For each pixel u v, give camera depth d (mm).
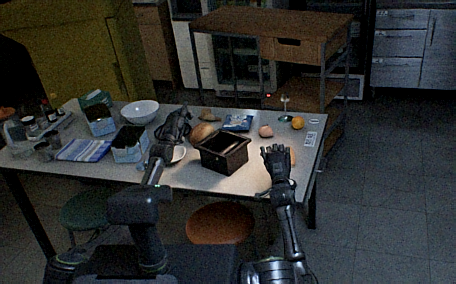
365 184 2925
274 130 2105
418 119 3605
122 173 1885
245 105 4048
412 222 2587
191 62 4214
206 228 1975
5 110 1954
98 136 2178
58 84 2721
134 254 1017
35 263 2522
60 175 1917
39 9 2427
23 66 5032
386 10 3412
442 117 3605
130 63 2764
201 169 1868
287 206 1459
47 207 2959
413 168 3038
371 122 3618
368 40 3966
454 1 3265
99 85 2747
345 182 2958
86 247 1178
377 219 2630
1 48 4719
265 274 989
